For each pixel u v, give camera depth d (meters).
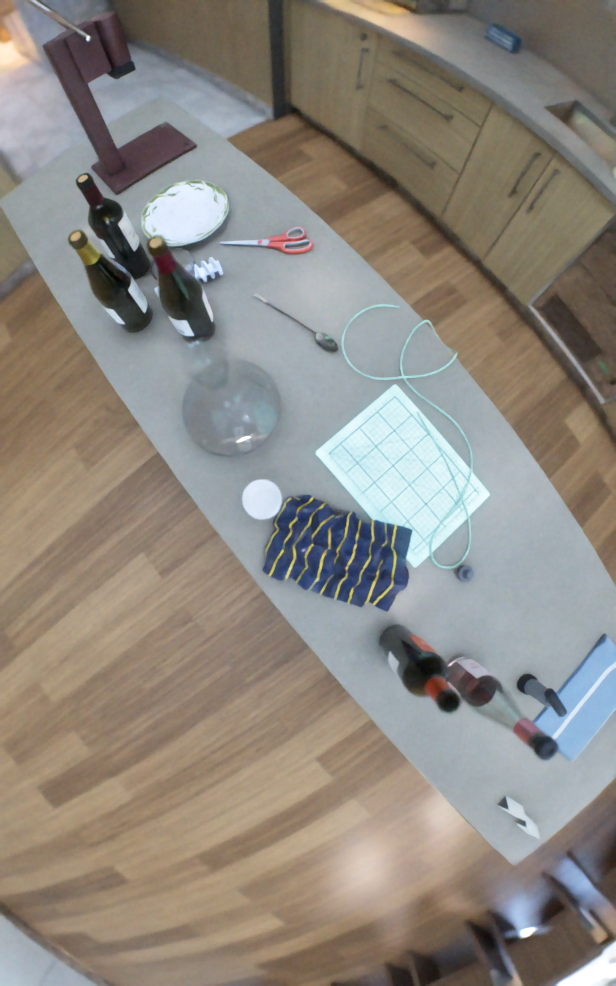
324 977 1.410
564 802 0.716
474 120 1.115
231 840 1.551
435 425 0.804
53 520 1.701
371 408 0.804
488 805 0.721
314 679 1.638
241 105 1.947
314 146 1.902
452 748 0.739
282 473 0.795
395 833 1.554
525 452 0.799
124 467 1.724
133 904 1.485
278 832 1.558
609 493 1.712
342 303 0.829
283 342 0.820
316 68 1.432
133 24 1.793
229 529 0.784
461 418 0.805
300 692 1.632
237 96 1.937
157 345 0.821
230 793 1.581
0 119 2.009
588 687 0.742
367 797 1.578
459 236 1.699
